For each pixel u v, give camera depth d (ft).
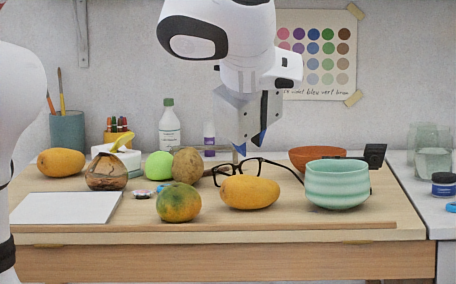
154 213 5.978
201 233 5.572
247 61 5.087
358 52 7.659
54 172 6.912
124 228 5.579
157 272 5.674
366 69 7.681
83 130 7.596
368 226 5.539
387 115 7.740
